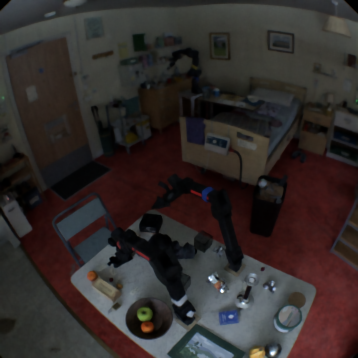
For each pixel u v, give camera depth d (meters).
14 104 2.400
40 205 2.928
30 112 2.647
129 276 1.232
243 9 3.218
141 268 1.273
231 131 2.299
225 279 1.178
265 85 3.730
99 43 3.066
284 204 2.637
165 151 3.819
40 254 2.250
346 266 1.829
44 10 1.584
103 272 1.256
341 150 3.324
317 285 1.748
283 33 3.066
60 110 3.016
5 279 1.941
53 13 1.832
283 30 3.045
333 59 2.784
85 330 1.593
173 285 0.815
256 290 1.102
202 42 4.084
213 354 0.853
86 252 1.707
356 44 2.353
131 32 3.427
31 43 2.204
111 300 1.085
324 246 2.077
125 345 1.506
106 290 1.117
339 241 2.016
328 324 1.419
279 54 3.343
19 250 2.283
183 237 1.438
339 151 3.329
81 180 3.328
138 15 3.367
